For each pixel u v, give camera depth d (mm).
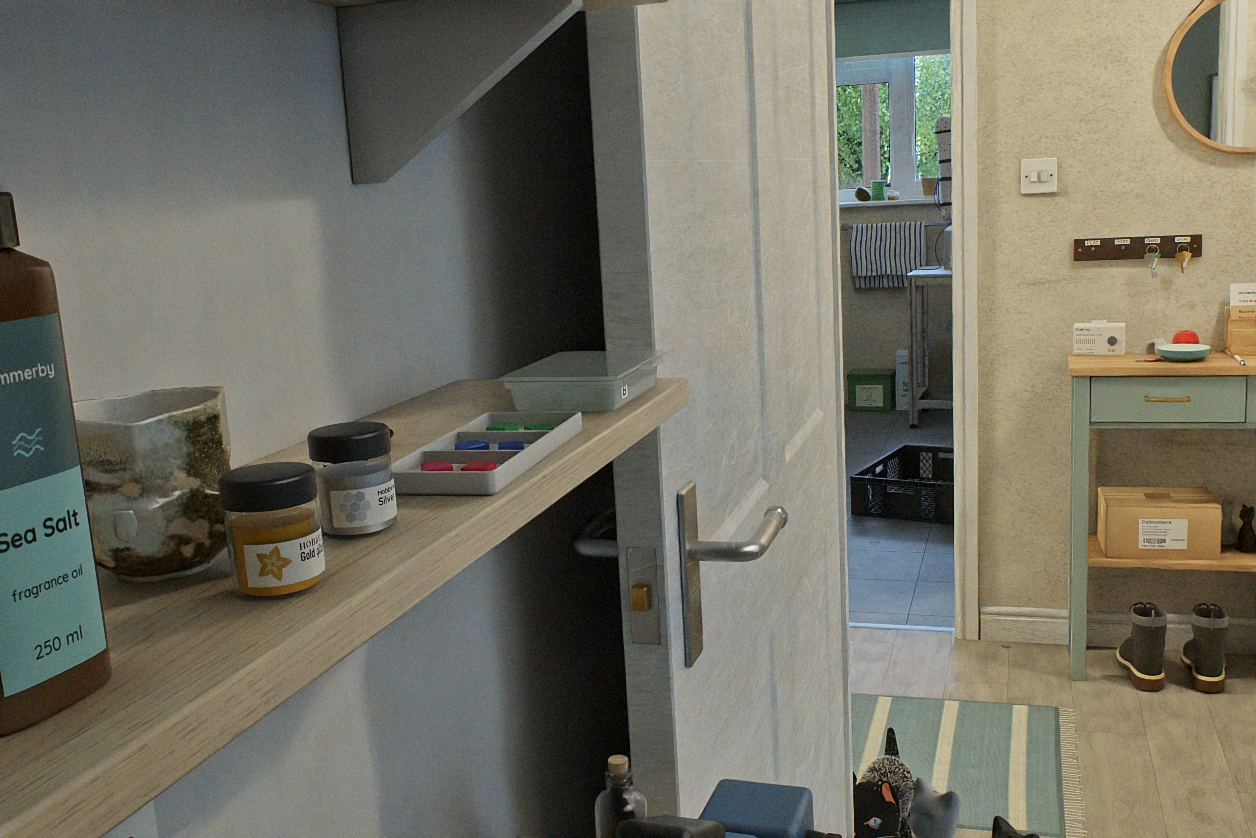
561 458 662
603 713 1297
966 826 2478
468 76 769
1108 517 3049
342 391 798
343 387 799
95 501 470
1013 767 2704
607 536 1307
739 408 1225
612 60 905
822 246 1716
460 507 572
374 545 519
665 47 964
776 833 828
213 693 375
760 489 1331
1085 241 3150
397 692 869
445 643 941
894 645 3434
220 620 437
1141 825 2446
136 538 469
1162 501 3052
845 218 6767
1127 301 3163
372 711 836
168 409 517
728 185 1176
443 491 594
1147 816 2478
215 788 673
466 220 974
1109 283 3167
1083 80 3090
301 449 725
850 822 2100
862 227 6668
